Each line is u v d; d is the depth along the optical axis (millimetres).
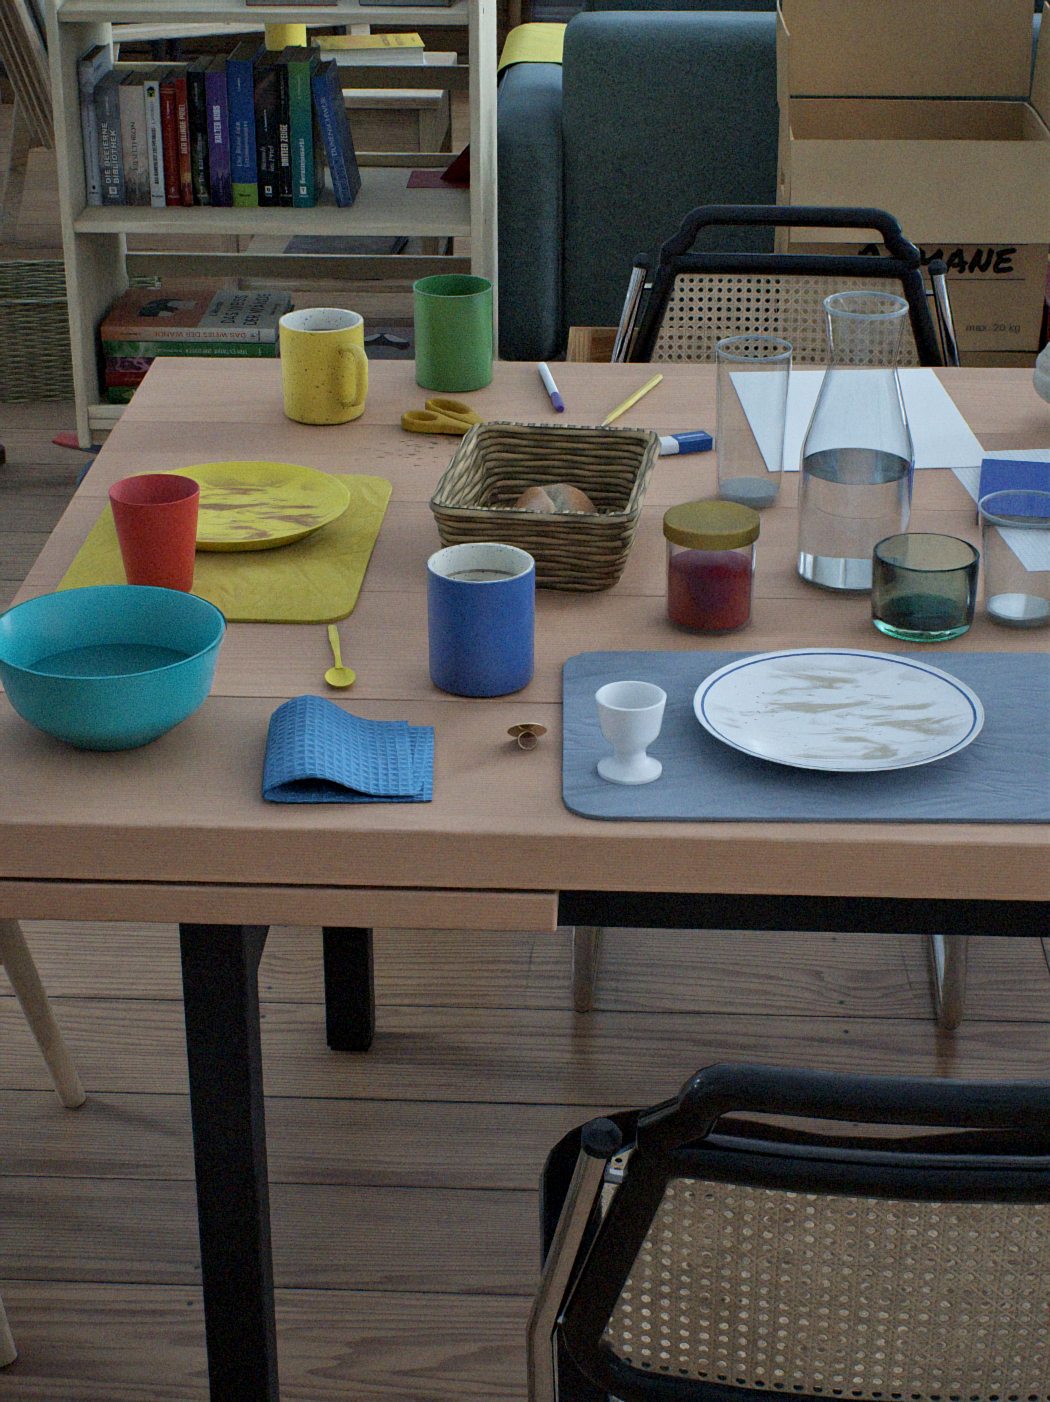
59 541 2260
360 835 1777
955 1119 1368
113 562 2205
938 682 1938
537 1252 2571
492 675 1954
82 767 1861
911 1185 1398
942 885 1770
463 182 4299
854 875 1770
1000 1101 1362
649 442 2263
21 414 4896
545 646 2053
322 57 4920
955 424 2529
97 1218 2623
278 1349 2438
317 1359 2425
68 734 1848
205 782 1839
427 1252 2571
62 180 4054
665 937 3127
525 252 4544
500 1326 2468
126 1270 2547
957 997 2859
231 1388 2131
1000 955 3086
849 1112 1373
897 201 4002
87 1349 2439
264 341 4235
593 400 2603
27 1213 2631
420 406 2588
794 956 3086
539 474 2317
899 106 4292
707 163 4462
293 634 2076
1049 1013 2969
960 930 1926
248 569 2190
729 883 1778
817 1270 1459
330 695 1971
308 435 2510
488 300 2608
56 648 1953
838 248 4079
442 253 5247
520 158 4475
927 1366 1494
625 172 4480
